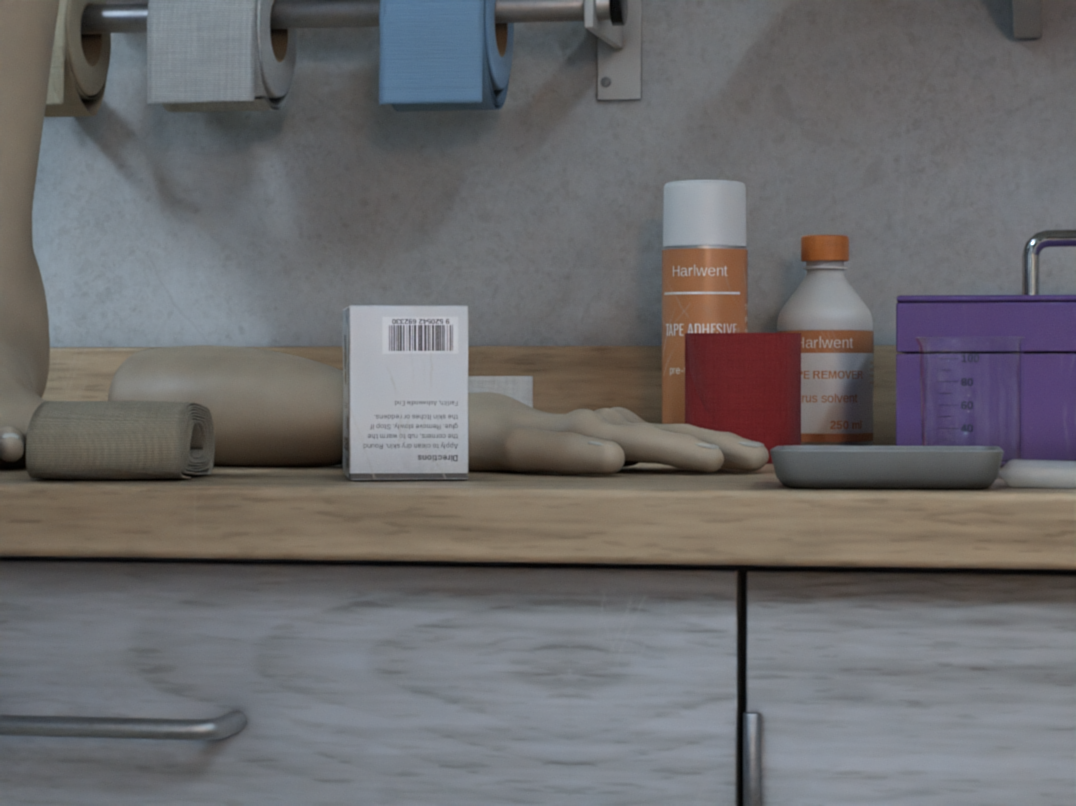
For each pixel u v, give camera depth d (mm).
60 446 1337
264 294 1903
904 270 1818
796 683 1260
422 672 1294
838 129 1825
